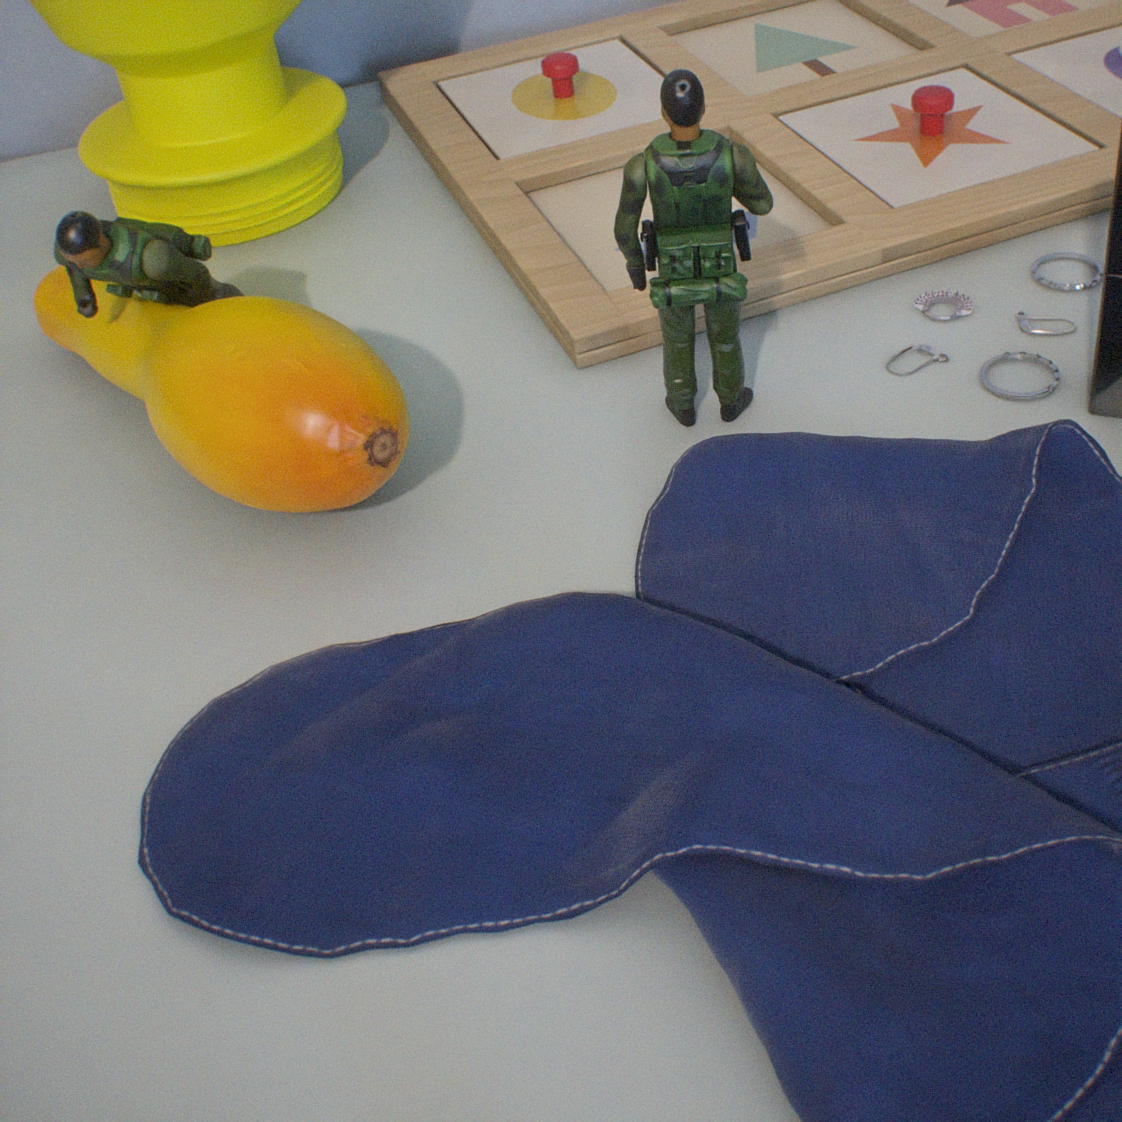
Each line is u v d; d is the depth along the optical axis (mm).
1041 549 326
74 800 295
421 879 269
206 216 477
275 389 329
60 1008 257
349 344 341
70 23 439
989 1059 226
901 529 332
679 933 258
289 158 472
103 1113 240
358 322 437
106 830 288
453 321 433
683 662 294
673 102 325
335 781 284
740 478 347
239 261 475
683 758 275
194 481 380
